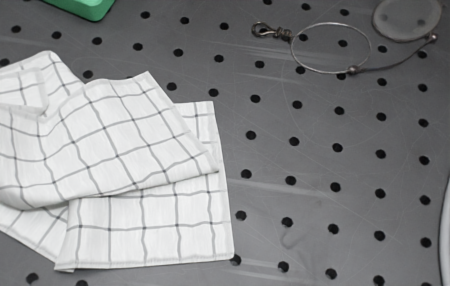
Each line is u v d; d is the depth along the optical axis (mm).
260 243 344
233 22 411
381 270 341
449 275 336
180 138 364
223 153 368
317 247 345
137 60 393
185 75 390
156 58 395
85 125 351
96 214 335
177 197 352
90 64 390
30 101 371
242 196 356
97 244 331
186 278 333
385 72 400
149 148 354
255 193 357
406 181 366
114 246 336
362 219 354
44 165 343
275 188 359
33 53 391
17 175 331
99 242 332
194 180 357
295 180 364
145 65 392
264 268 338
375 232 354
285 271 349
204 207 350
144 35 402
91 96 360
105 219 339
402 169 370
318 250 344
